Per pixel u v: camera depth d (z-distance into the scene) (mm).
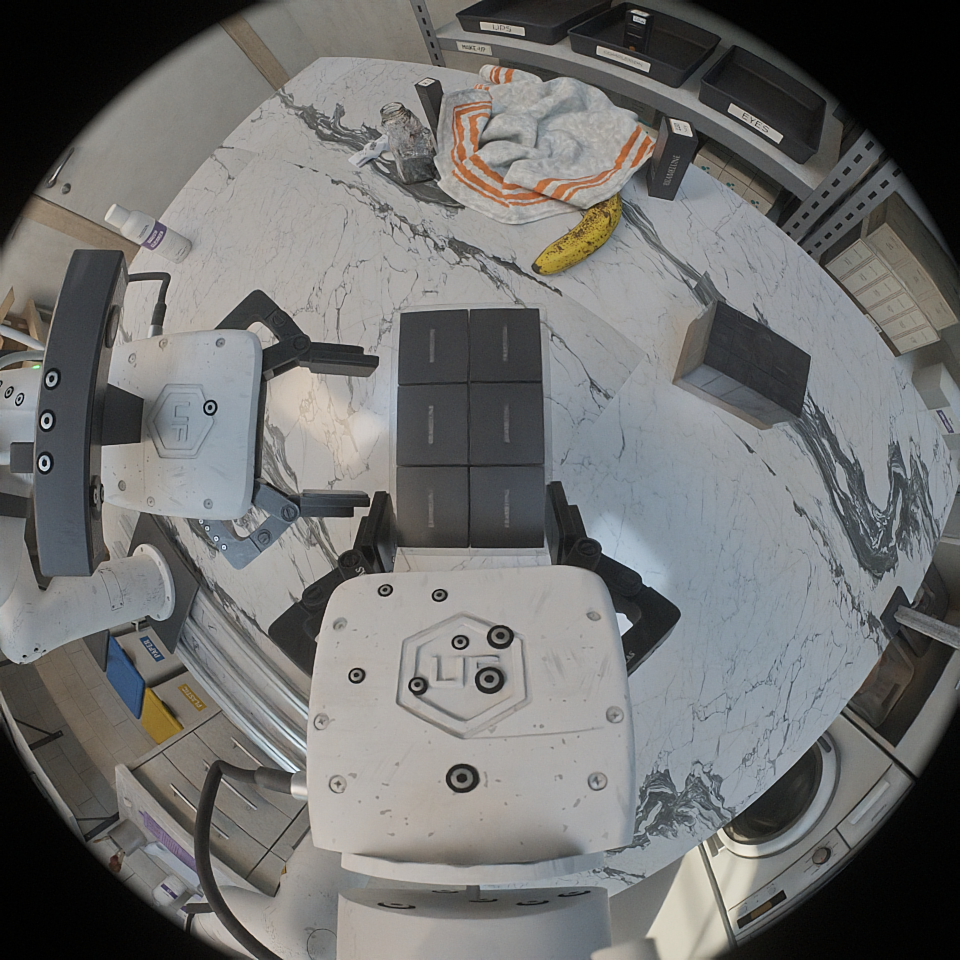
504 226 410
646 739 396
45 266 617
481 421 183
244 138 481
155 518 501
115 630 1034
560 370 406
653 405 391
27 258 517
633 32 289
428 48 465
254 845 597
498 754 85
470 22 377
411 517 185
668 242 380
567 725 90
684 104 362
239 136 484
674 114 397
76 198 565
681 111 380
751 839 577
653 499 394
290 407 457
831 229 370
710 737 382
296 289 455
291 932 155
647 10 302
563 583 129
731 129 352
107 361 104
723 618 381
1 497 99
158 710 934
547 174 379
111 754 773
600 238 365
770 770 363
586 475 405
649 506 395
